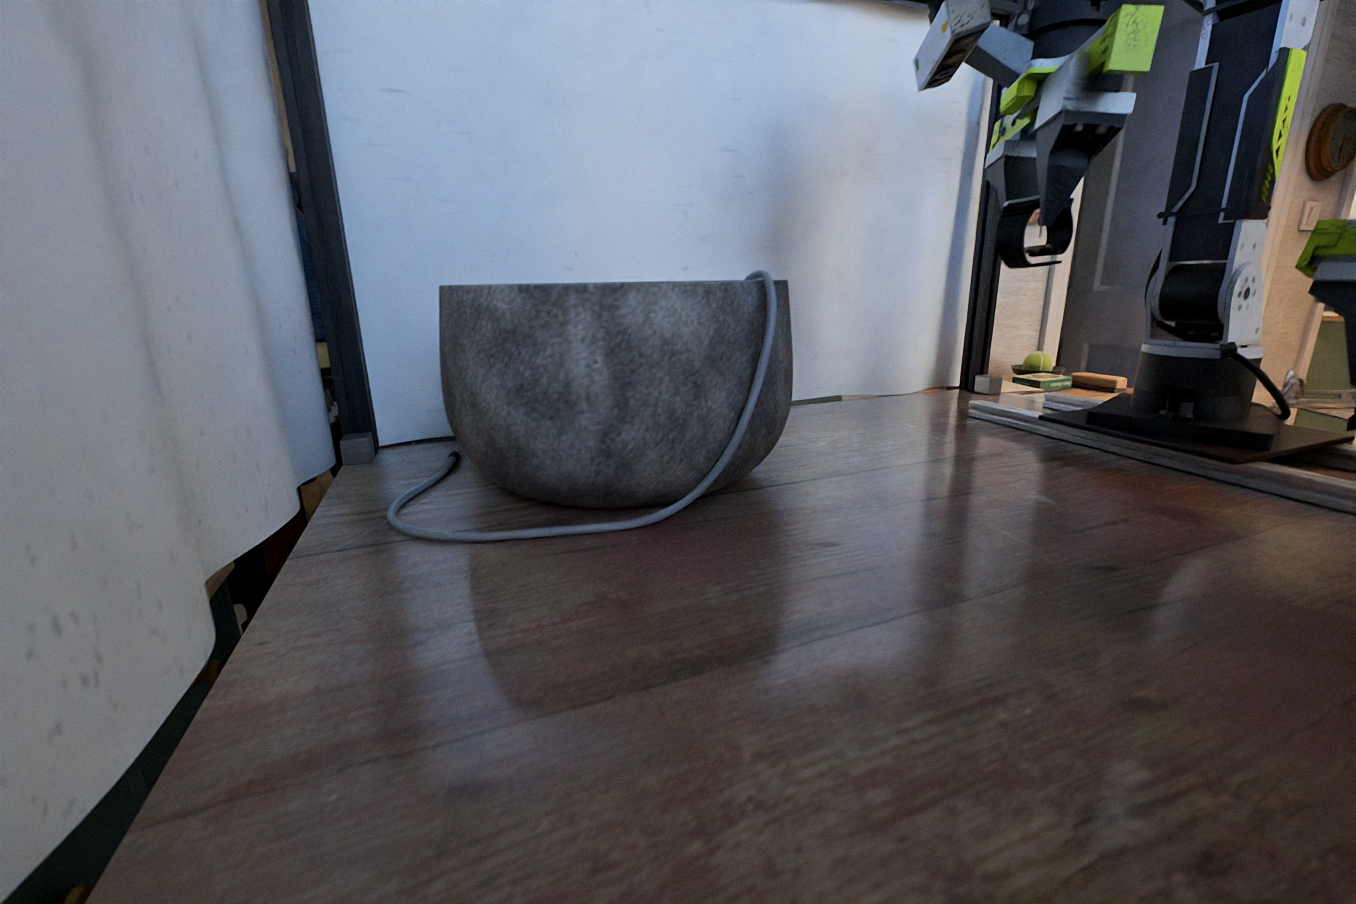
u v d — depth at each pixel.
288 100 0.544
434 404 0.706
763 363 0.423
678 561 0.390
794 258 0.822
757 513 0.468
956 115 0.852
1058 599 0.337
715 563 0.387
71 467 0.215
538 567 0.385
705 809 0.207
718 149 0.750
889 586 0.355
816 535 0.426
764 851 0.192
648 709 0.256
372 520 0.467
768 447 0.494
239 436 0.413
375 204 0.625
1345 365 2.834
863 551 0.400
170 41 0.366
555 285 0.390
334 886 0.183
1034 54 0.398
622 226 0.734
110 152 0.301
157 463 0.266
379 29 0.590
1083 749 0.231
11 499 0.189
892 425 0.737
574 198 0.695
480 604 0.342
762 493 0.511
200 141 0.390
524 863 0.189
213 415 0.387
